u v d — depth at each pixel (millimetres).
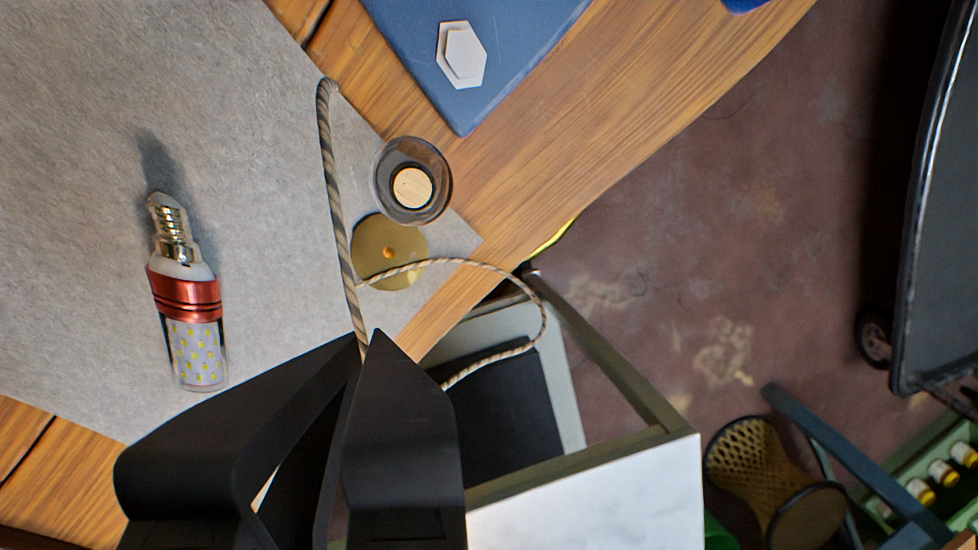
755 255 1201
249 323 261
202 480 67
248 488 73
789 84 938
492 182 262
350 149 225
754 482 1477
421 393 91
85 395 253
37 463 269
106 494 293
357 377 126
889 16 922
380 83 215
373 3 191
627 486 511
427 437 77
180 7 186
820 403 1635
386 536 75
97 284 225
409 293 287
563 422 1113
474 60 206
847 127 1034
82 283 224
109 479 288
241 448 70
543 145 257
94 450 274
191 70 194
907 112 1054
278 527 102
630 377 596
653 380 1369
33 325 229
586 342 694
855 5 891
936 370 1299
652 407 542
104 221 213
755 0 223
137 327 241
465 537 78
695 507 565
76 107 193
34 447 265
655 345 1297
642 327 1249
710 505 1787
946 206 953
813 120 1002
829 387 1600
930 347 1230
